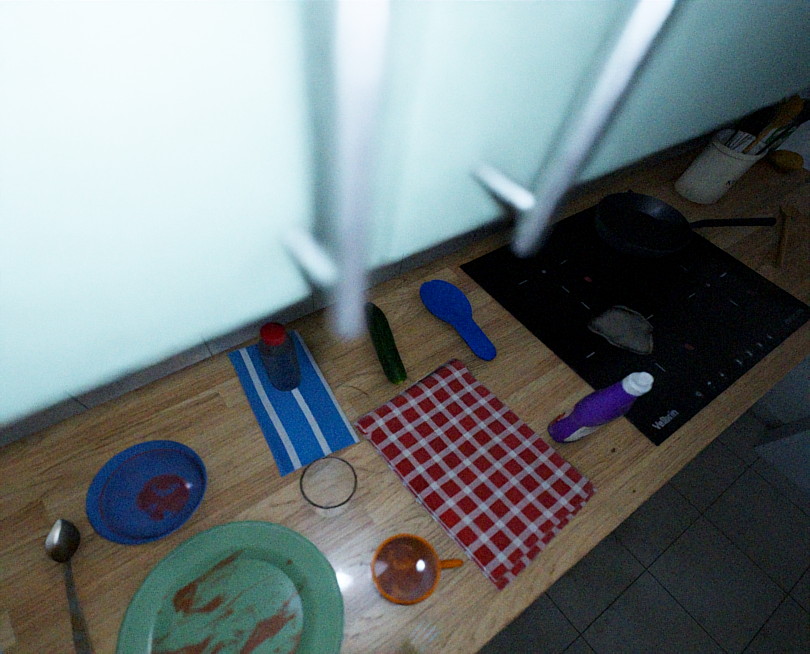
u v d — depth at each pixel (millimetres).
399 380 751
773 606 1443
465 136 177
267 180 139
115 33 89
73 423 686
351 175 99
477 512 661
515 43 152
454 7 128
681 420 784
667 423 778
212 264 154
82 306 138
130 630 525
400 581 599
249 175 134
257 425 712
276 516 637
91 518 552
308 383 761
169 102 105
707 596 1441
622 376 826
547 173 166
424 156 172
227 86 110
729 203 1191
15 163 97
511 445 727
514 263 972
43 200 107
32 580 566
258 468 673
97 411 700
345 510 650
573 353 846
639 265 1007
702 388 828
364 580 601
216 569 581
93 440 674
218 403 727
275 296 190
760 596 1456
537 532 650
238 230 149
